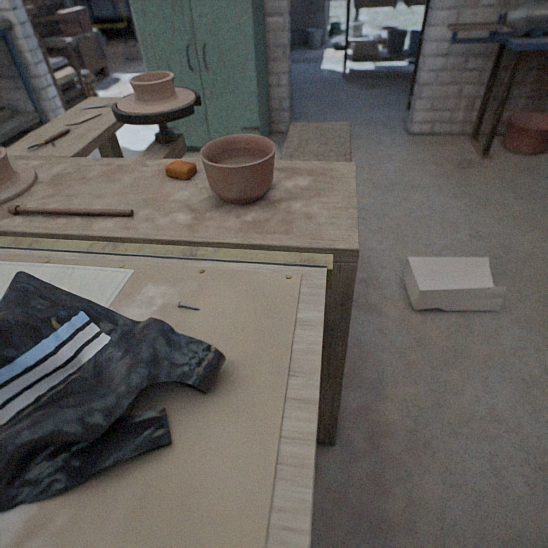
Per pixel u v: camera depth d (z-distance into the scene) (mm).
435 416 1274
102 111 1411
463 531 1027
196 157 2942
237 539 337
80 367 479
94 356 495
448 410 1287
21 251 690
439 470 1145
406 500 1088
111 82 4815
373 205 2292
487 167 2593
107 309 545
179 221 810
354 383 1383
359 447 1208
